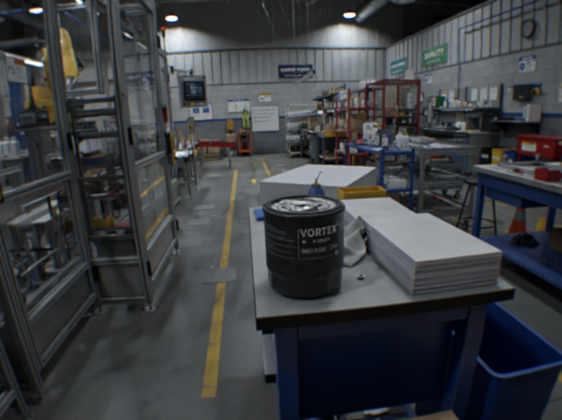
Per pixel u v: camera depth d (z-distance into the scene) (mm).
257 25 11135
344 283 821
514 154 5623
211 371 1767
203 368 1791
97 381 1683
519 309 2157
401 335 850
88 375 1724
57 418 1430
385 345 853
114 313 2338
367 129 4357
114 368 1785
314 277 730
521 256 2455
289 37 11304
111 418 1451
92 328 2156
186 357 1881
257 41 11271
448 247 791
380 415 1190
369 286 800
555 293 2305
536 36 5400
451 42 7959
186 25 10897
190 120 7135
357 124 6378
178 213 4888
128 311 2363
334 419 1190
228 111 11752
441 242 823
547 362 969
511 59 6049
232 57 11350
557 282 2034
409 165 4349
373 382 882
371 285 804
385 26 11548
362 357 855
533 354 1030
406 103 10300
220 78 11464
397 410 1206
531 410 936
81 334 2088
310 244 709
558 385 1482
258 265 941
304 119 11707
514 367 1114
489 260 751
